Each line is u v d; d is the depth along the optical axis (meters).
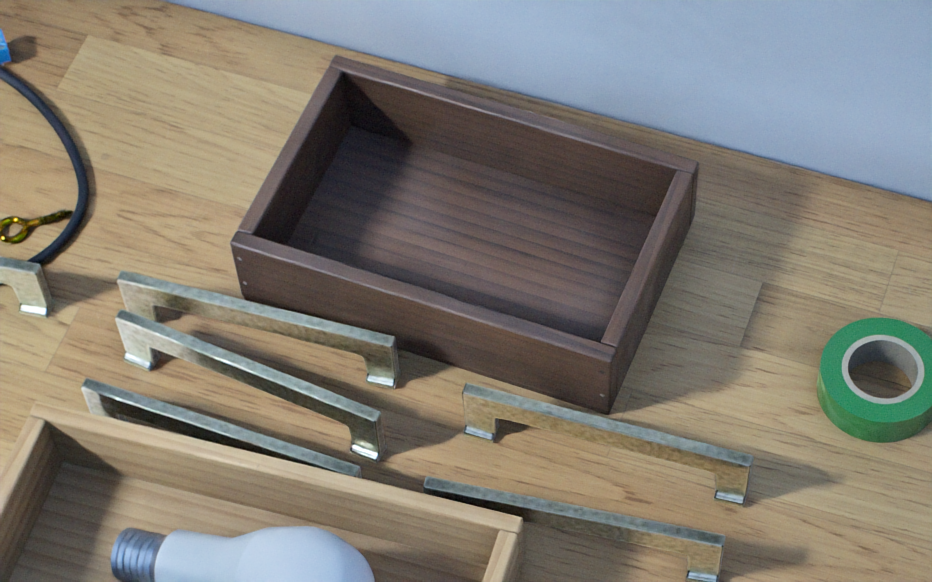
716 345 1.091
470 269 1.106
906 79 1.070
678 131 1.159
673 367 1.084
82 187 1.127
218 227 1.123
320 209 1.123
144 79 1.170
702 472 1.055
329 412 1.038
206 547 0.983
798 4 1.049
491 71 1.166
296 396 1.039
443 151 1.139
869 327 1.075
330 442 1.060
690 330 1.095
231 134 1.153
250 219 1.063
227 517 1.033
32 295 1.083
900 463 1.059
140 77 1.171
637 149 1.088
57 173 1.138
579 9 1.102
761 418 1.070
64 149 1.146
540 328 1.034
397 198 1.127
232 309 1.058
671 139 1.155
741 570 1.029
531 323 1.036
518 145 1.112
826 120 1.114
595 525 1.005
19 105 1.160
